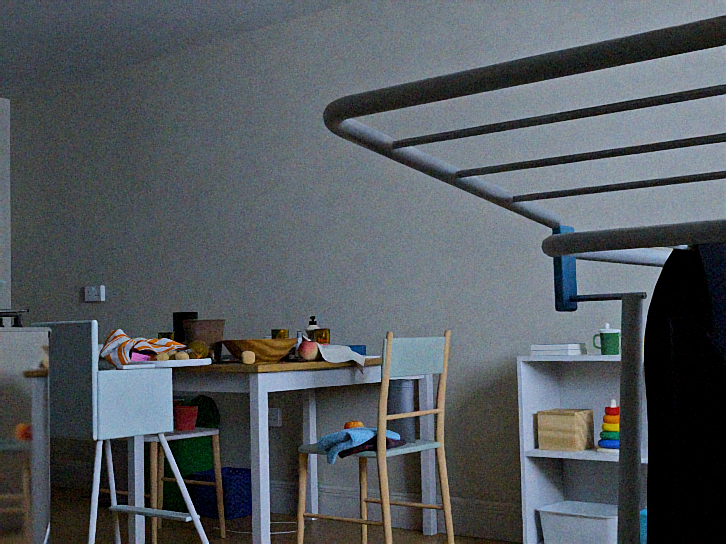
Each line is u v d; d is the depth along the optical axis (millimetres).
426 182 4320
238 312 4994
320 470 4634
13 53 5291
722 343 805
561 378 3863
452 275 4223
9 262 6225
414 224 4352
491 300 4103
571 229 799
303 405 4602
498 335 4077
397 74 4434
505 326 4058
